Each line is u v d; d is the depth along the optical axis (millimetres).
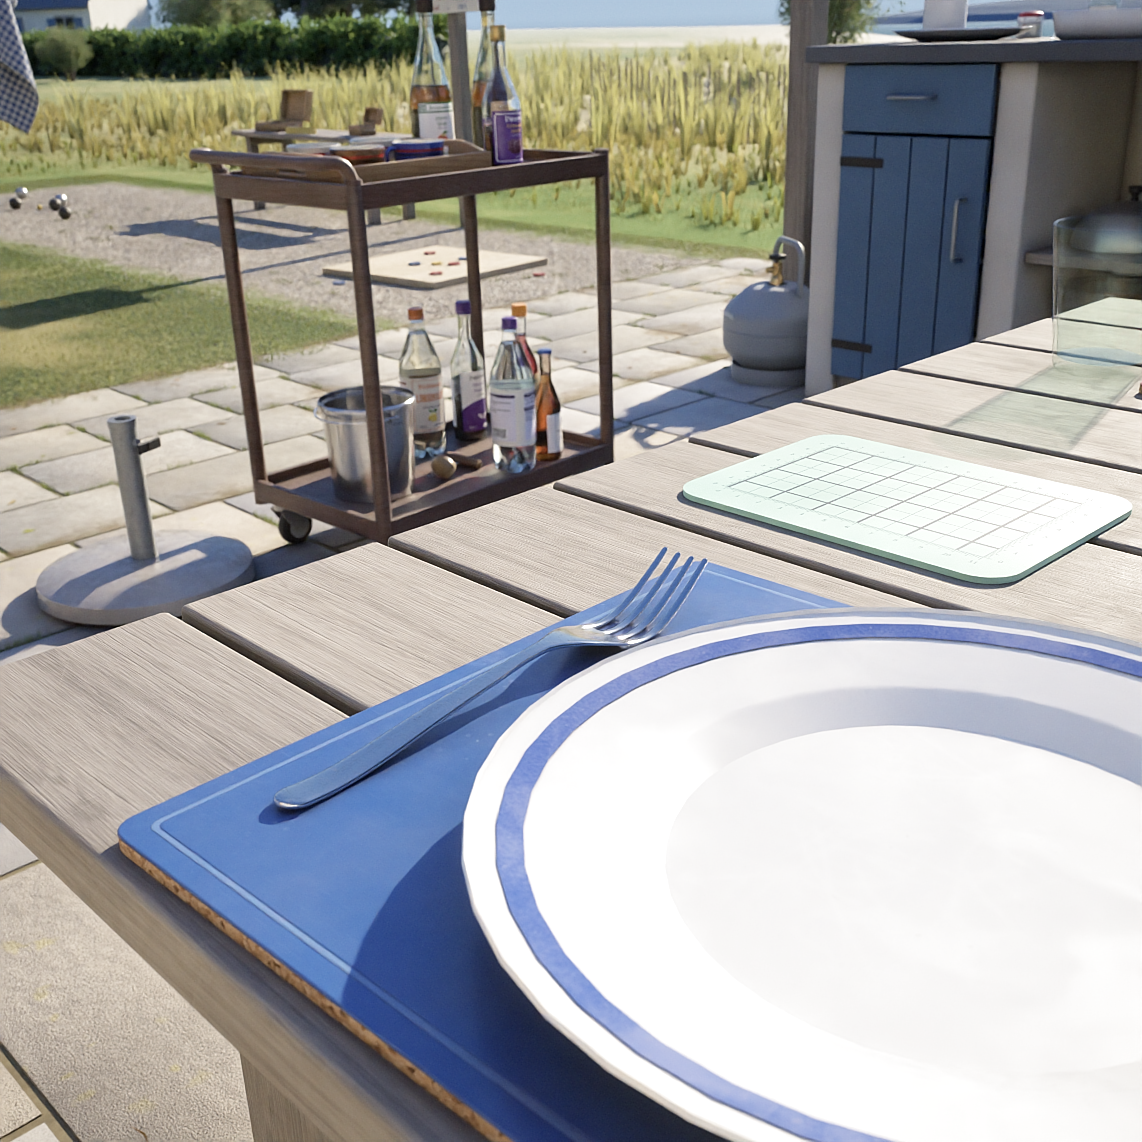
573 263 5785
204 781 409
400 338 4453
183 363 4197
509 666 440
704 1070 256
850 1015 289
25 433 3488
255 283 5538
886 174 3197
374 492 2323
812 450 698
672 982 287
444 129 2570
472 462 2680
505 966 281
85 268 6031
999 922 317
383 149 2270
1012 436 721
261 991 318
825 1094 253
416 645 496
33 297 5372
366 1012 302
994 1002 292
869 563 558
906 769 383
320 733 423
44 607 2355
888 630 436
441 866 353
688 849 349
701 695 407
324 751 412
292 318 4815
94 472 3154
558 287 5254
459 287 5317
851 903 326
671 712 398
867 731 404
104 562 2433
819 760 389
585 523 613
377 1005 304
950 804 365
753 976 302
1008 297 3079
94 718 450
